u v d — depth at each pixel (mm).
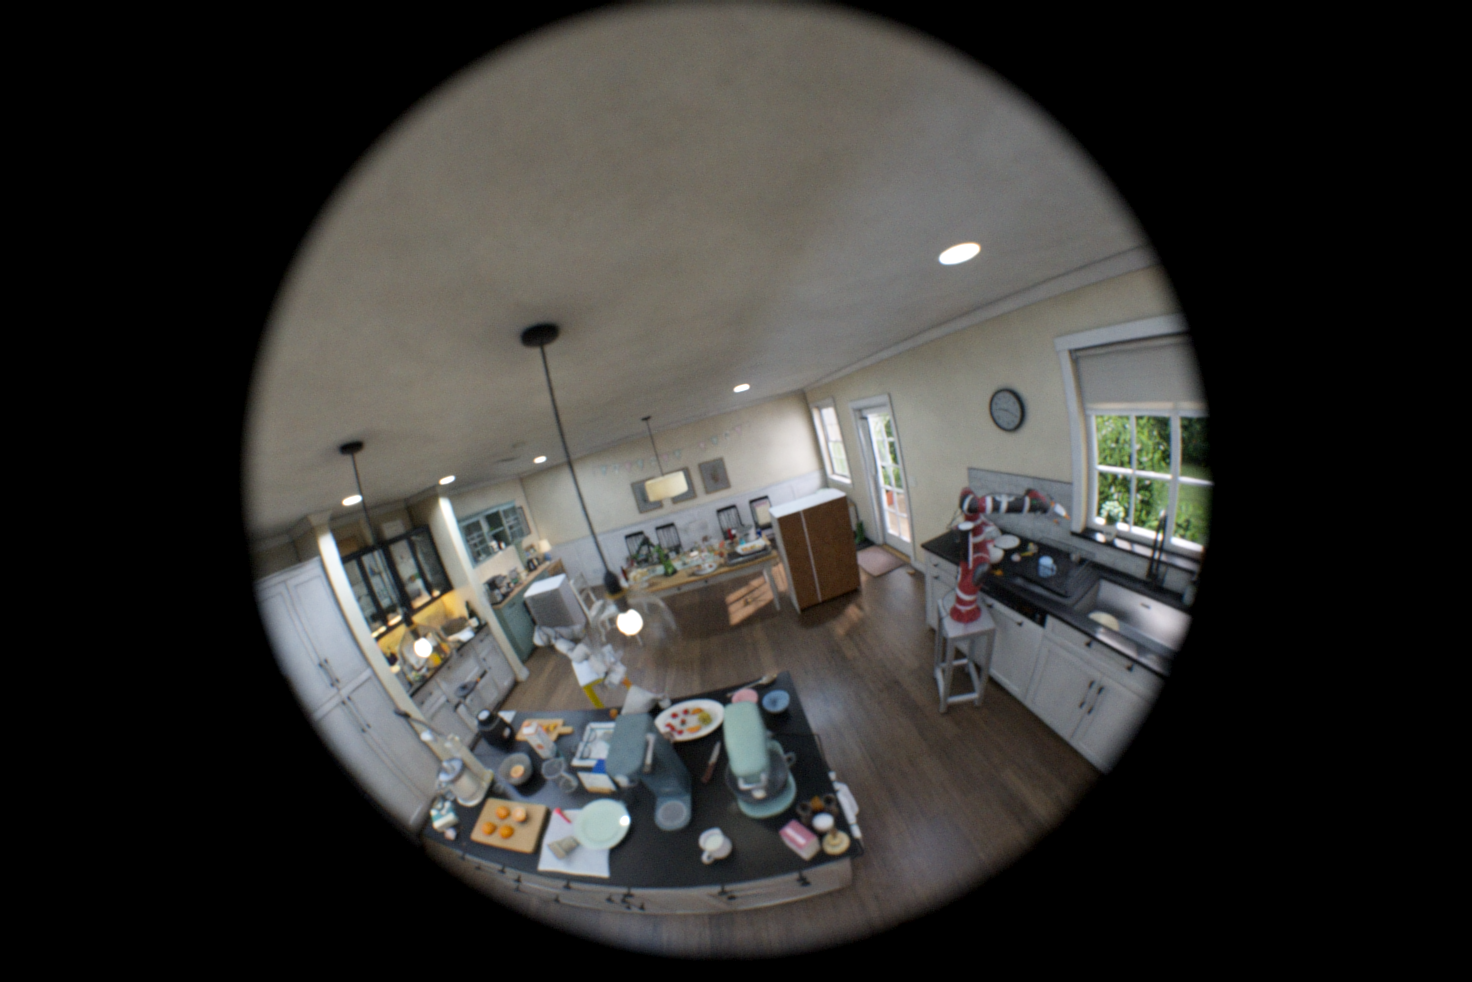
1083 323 875
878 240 665
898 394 2950
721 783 870
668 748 876
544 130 191
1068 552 1194
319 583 1002
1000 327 1474
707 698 1387
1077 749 609
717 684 2558
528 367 926
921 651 2138
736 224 528
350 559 1488
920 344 2347
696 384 2383
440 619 2605
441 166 160
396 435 870
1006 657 1346
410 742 1174
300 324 177
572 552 5694
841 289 1026
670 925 511
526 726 1027
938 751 1226
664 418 4324
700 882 458
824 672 2346
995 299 1347
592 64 126
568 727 1248
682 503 5758
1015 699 1252
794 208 498
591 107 184
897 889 508
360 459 849
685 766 980
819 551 3251
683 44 127
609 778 933
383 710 1108
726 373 2268
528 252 408
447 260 317
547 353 883
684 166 334
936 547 2101
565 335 811
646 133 252
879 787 1166
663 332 1072
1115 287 599
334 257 150
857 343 2244
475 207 254
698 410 4630
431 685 1714
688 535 5831
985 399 1832
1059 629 945
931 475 2766
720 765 961
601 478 5587
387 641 1753
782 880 505
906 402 2857
